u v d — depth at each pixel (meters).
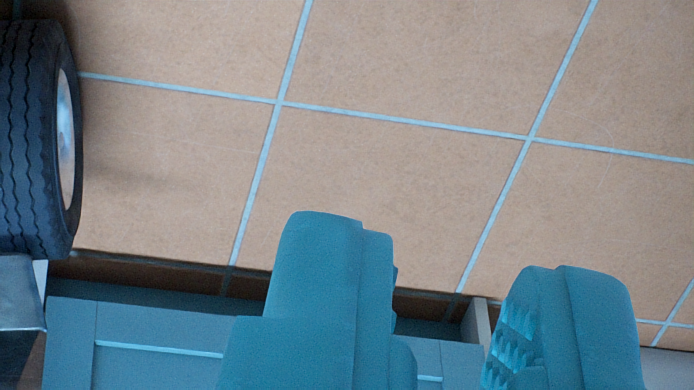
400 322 2.026
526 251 1.946
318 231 0.147
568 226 1.914
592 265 1.973
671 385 2.060
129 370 1.779
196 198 1.843
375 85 1.720
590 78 1.728
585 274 0.151
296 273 0.141
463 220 1.896
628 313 0.147
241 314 1.970
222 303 1.975
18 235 1.500
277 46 1.669
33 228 1.493
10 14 1.618
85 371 1.753
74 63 1.636
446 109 1.753
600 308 0.145
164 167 1.800
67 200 1.601
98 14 1.624
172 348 1.806
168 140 1.768
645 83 1.738
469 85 1.727
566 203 1.882
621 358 0.139
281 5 1.627
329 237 0.146
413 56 1.690
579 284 0.149
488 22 1.659
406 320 2.031
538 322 0.143
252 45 1.667
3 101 1.458
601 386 0.133
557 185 1.857
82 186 1.661
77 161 1.655
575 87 1.737
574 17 1.660
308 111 1.744
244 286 1.970
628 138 1.803
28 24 1.531
